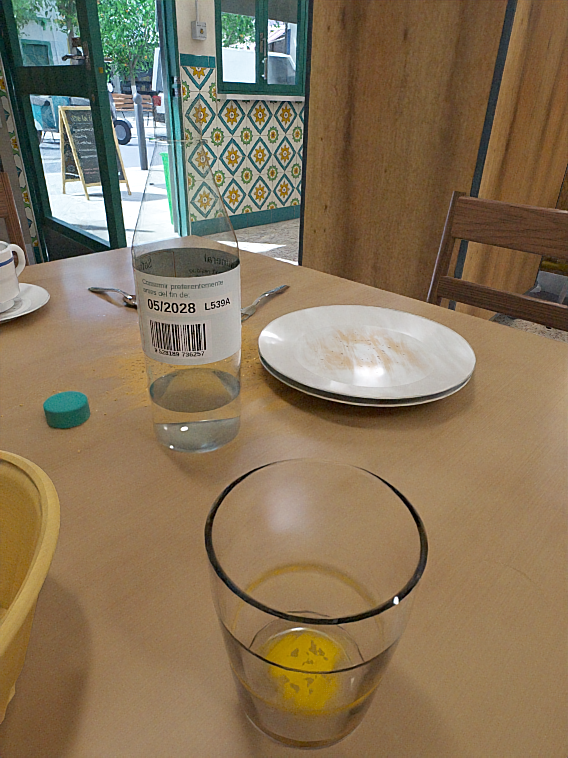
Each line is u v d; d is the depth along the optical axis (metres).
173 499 0.311
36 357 0.470
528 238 0.936
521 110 1.637
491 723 0.205
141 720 0.202
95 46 2.018
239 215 4.124
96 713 0.204
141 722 0.201
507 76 1.466
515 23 1.392
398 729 0.202
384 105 1.656
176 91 3.388
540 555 0.281
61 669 0.219
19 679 0.215
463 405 0.418
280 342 0.467
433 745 0.197
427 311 0.602
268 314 0.579
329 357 0.450
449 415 0.404
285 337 0.478
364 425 0.388
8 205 1.061
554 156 2.084
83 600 0.248
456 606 0.251
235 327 0.323
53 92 2.394
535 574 0.270
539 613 0.249
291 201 4.479
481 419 0.400
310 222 2.004
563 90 1.894
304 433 0.376
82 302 0.595
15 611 0.168
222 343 0.317
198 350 0.310
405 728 0.202
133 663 0.222
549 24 1.579
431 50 1.511
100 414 0.391
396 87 1.612
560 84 1.845
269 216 4.357
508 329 0.561
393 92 1.624
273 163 4.180
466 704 0.211
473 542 0.288
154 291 0.294
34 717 0.202
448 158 1.590
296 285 0.671
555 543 0.289
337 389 0.390
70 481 0.323
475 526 0.299
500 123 1.541
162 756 0.191
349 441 0.369
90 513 0.299
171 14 3.186
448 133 1.564
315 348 0.466
